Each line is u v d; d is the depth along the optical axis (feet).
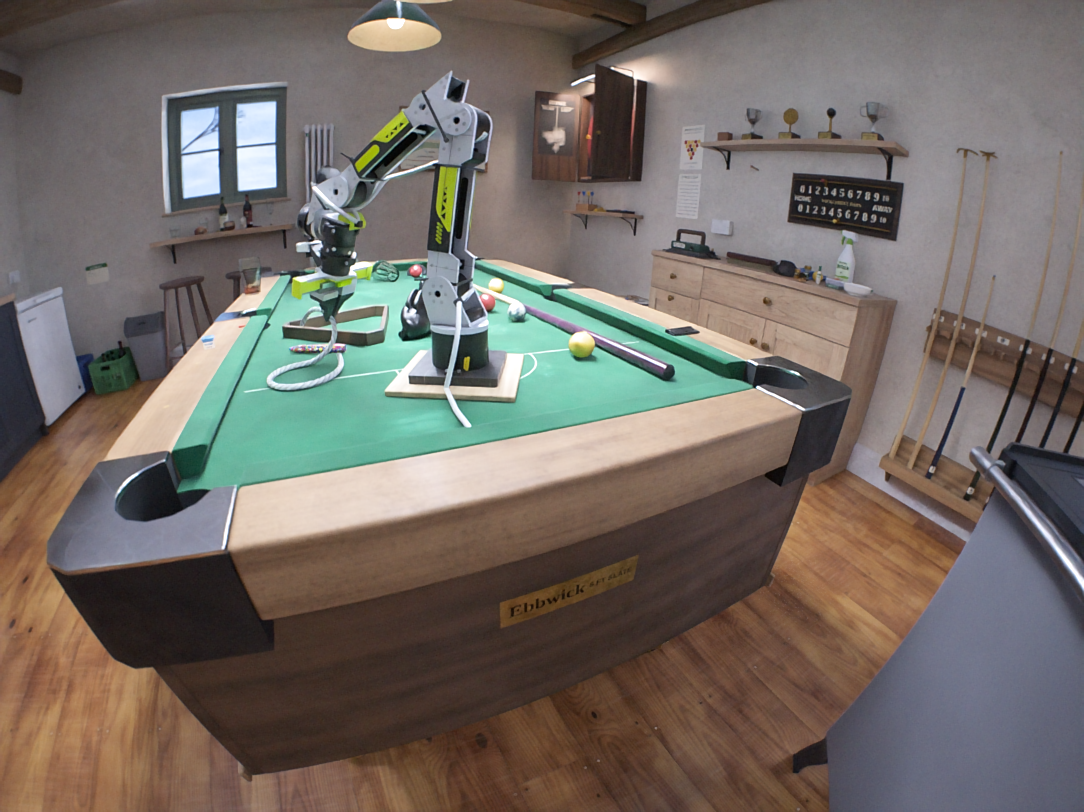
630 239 10.926
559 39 10.764
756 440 1.775
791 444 1.948
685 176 8.786
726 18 6.616
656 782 2.460
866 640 3.445
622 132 9.276
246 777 1.362
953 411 4.548
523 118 11.405
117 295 8.190
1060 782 0.496
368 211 10.654
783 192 6.777
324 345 2.751
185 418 1.550
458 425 1.922
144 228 8.008
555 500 1.366
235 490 1.154
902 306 5.303
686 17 7.226
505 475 1.355
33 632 2.416
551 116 11.044
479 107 10.760
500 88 10.759
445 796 2.322
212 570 0.932
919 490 5.296
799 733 2.686
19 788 1.109
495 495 1.264
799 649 3.475
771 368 2.482
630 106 9.152
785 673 3.251
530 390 2.313
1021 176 3.275
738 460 1.765
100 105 6.162
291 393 2.147
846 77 5.058
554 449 1.513
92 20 4.639
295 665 1.297
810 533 5.053
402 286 5.073
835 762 1.975
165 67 6.661
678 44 7.904
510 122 11.302
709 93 7.610
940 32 3.480
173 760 2.020
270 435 1.735
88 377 7.927
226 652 1.029
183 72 6.958
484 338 2.313
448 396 2.060
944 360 4.703
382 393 2.199
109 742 1.902
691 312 7.640
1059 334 3.272
